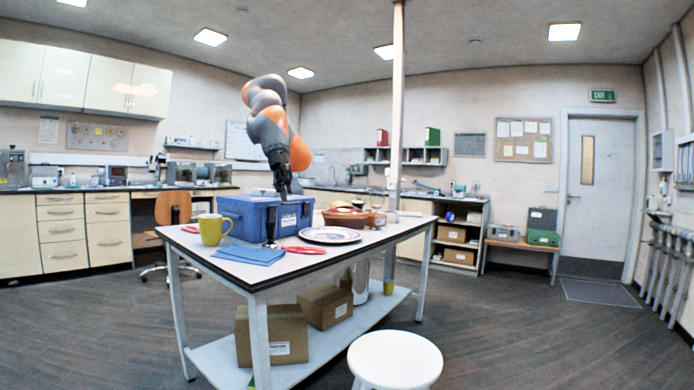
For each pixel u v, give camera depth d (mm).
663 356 1009
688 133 1310
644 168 2170
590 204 2636
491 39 2515
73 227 1879
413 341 857
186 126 3384
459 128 3522
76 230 1904
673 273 1382
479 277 2919
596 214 2590
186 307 1883
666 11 1181
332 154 4762
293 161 1449
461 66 3359
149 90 2641
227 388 875
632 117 2258
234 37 2784
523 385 1149
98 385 877
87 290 1747
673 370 858
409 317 2042
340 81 4398
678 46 1271
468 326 1863
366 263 1744
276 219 1066
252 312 690
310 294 1529
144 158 2892
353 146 4517
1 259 1283
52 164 2011
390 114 4116
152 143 3008
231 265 732
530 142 2986
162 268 2312
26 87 1524
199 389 1077
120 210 2283
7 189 1368
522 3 1795
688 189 1313
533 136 2961
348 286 1715
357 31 2692
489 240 2913
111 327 1377
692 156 1268
